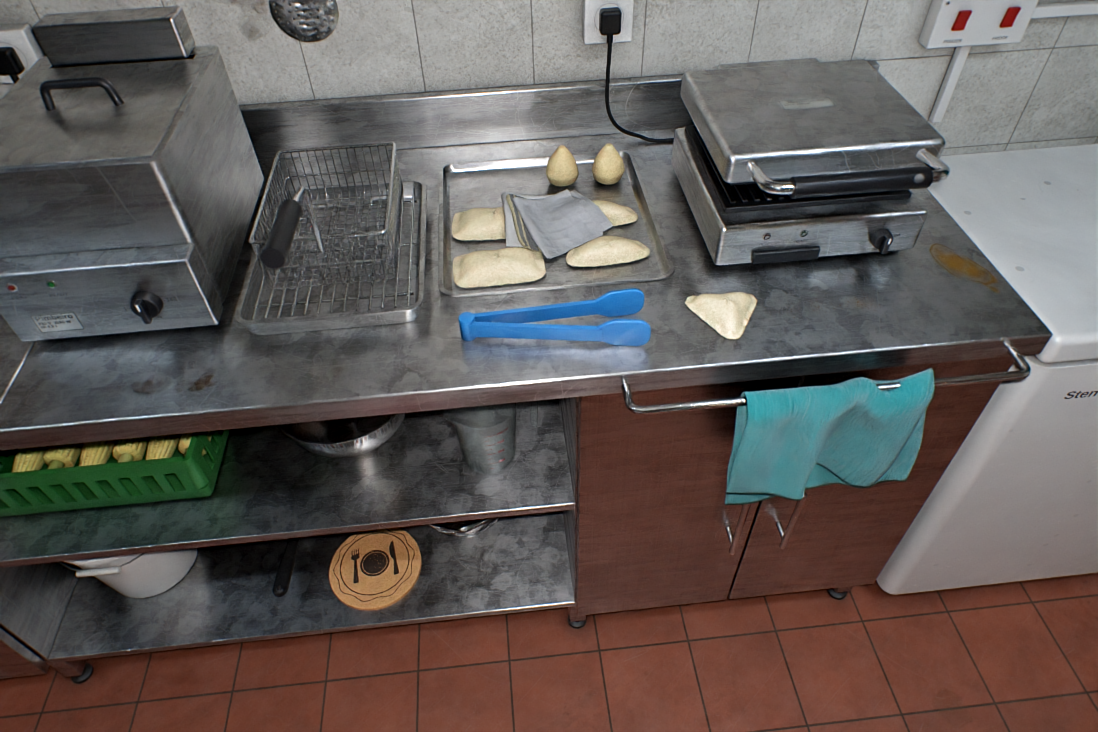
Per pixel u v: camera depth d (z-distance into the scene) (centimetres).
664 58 131.4
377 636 162.7
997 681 152.4
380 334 101.1
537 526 164.4
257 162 124.4
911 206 104.8
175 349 100.0
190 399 93.4
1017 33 131.1
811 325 100.1
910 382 94.0
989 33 130.6
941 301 102.8
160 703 153.7
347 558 158.9
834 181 91.4
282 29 115.7
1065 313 107.7
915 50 135.2
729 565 141.9
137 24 103.6
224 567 159.2
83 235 93.3
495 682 155.0
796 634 160.6
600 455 111.7
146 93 99.2
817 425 95.1
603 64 131.1
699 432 110.0
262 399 93.0
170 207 91.7
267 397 93.3
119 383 95.7
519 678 155.4
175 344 100.7
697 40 129.7
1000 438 121.2
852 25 130.6
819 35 131.3
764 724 147.7
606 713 150.0
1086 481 134.1
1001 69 139.7
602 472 115.0
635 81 132.3
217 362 98.0
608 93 129.6
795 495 104.9
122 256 93.7
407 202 120.2
